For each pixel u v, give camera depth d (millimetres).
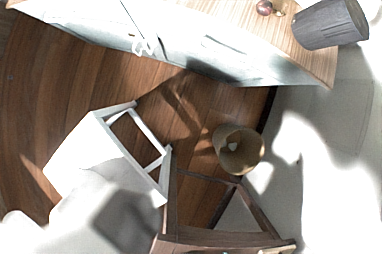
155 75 993
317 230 390
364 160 309
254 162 892
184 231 473
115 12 299
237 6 227
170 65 989
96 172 462
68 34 839
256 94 1081
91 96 972
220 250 393
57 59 870
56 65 879
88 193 377
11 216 124
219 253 397
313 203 474
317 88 626
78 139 435
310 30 194
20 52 766
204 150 1128
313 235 395
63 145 433
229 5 225
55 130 982
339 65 486
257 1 226
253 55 346
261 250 408
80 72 924
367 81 329
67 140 431
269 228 575
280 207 649
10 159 955
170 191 675
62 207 274
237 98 1074
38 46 804
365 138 324
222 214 1175
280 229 578
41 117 942
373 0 65
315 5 159
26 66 818
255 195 887
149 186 490
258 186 894
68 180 460
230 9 227
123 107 718
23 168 1000
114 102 1000
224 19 231
